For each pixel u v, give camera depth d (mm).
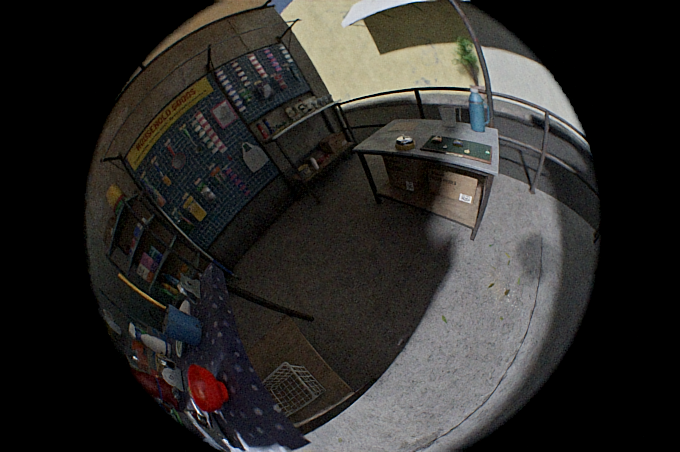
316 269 1218
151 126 481
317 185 2075
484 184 871
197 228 1262
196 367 135
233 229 1609
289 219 1830
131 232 615
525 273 494
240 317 1173
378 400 464
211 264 459
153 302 223
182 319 225
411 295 818
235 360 206
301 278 1217
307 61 1263
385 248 1095
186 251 1231
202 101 797
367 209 1412
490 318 501
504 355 304
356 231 1303
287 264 1378
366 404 463
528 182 757
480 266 709
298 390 462
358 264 1102
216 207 1359
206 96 796
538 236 526
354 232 1305
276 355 628
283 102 1378
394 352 642
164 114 543
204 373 121
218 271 475
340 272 1118
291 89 1341
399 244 1068
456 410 223
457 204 894
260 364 604
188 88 593
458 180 794
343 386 440
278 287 1246
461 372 395
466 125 730
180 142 836
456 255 832
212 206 1323
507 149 1088
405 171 1020
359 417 402
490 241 755
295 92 1388
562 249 311
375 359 651
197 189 1103
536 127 946
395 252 1043
